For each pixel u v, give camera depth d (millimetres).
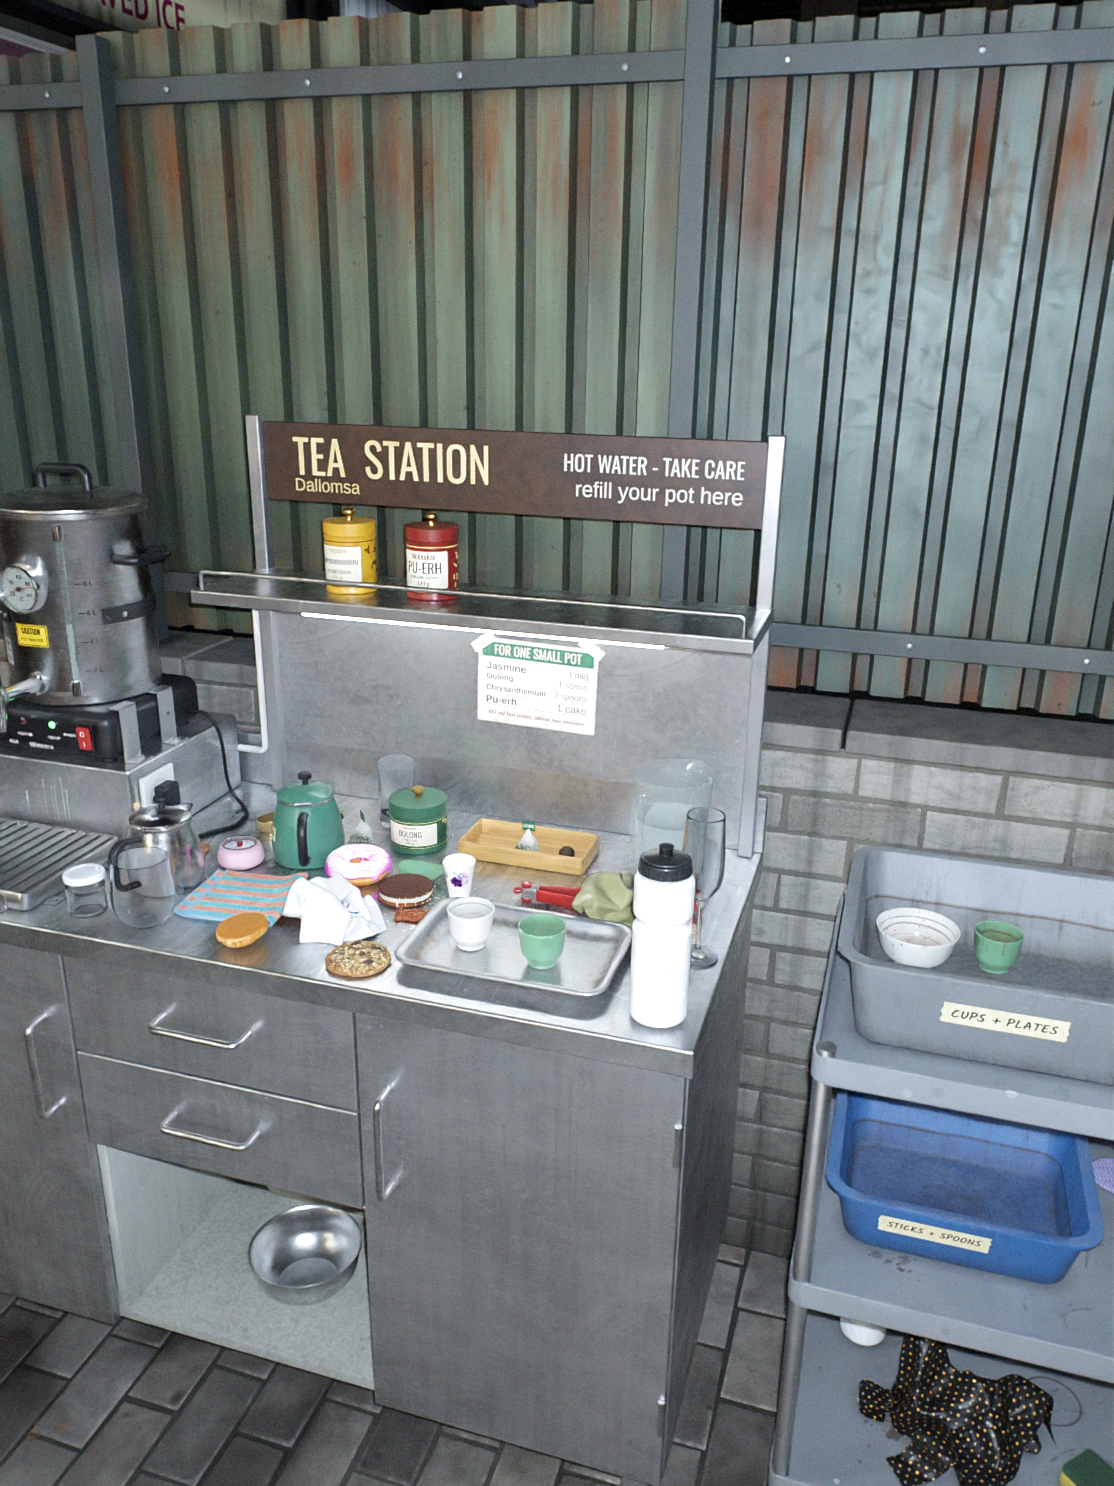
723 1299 2161
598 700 1927
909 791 1885
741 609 1780
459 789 2070
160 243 2087
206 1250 2055
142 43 1981
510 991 1518
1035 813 1834
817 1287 1515
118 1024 1690
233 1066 1648
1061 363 1722
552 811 2028
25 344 2238
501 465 1844
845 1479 1659
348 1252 2020
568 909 1737
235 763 2162
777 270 1811
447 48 1837
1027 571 1828
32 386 2263
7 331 2250
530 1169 1546
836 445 1870
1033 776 1821
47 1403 1930
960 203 1695
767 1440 1886
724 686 1854
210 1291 1968
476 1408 1721
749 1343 2067
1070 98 1615
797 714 1939
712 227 1806
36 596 1798
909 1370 1763
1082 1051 1381
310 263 2016
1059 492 1798
